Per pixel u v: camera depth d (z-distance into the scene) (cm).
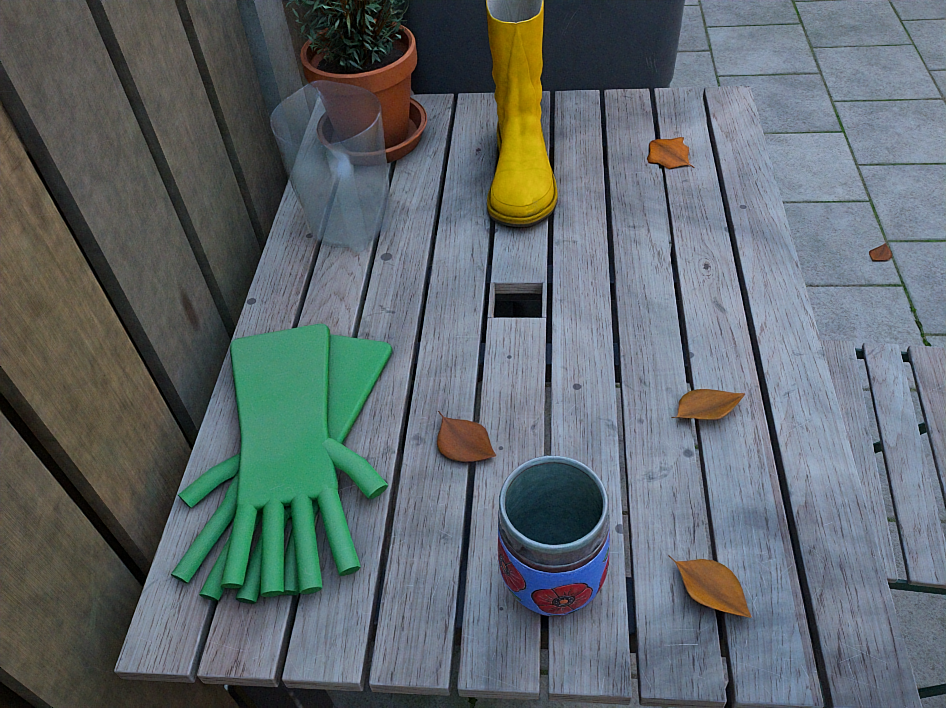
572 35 119.4
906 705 58.6
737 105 109.2
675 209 96.2
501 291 91.3
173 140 83.7
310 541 68.2
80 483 69.1
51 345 63.6
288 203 102.4
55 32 63.8
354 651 64.1
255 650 64.8
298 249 96.4
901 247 195.2
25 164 60.4
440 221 97.9
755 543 67.6
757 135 104.5
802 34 262.3
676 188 98.7
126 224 74.5
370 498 71.4
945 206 203.6
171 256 83.3
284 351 82.7
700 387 78.7
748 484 71.3
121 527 74.4
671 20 117.4
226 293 97.5
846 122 229.6
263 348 83.2
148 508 79.0
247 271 104.0
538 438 76.2
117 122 72.9
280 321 88.8
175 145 84.2
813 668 60.7
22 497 60.3
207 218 92.0
